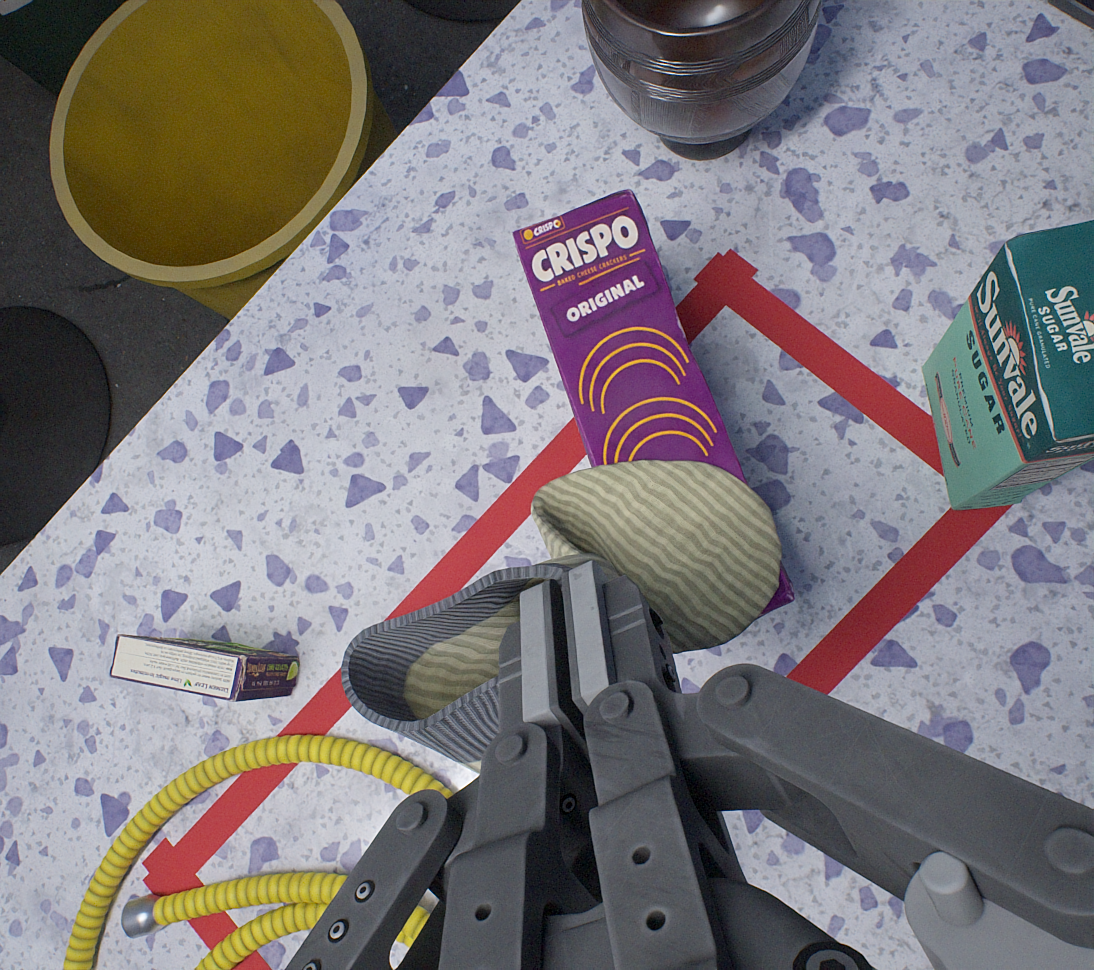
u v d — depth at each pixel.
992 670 0.519
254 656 0.551
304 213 0.915
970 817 0.103
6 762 0.640
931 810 0.106
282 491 0.629
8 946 0.617
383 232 0.645
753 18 0.443
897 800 0.109
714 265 0.591
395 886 0.138
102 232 0.991
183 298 1.589
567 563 0.214
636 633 0.162
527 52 0.644
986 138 0.568
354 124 0.920
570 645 0.162
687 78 0.472
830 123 0.590
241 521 0.632
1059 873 0.094
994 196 0.561
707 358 0.582
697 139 0.530
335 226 0.654
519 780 0.142
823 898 0.518
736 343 0.580
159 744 0.618
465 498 0.601
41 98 1.725
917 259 0.565
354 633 0.602
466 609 0.210
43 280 1.657
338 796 0.586
